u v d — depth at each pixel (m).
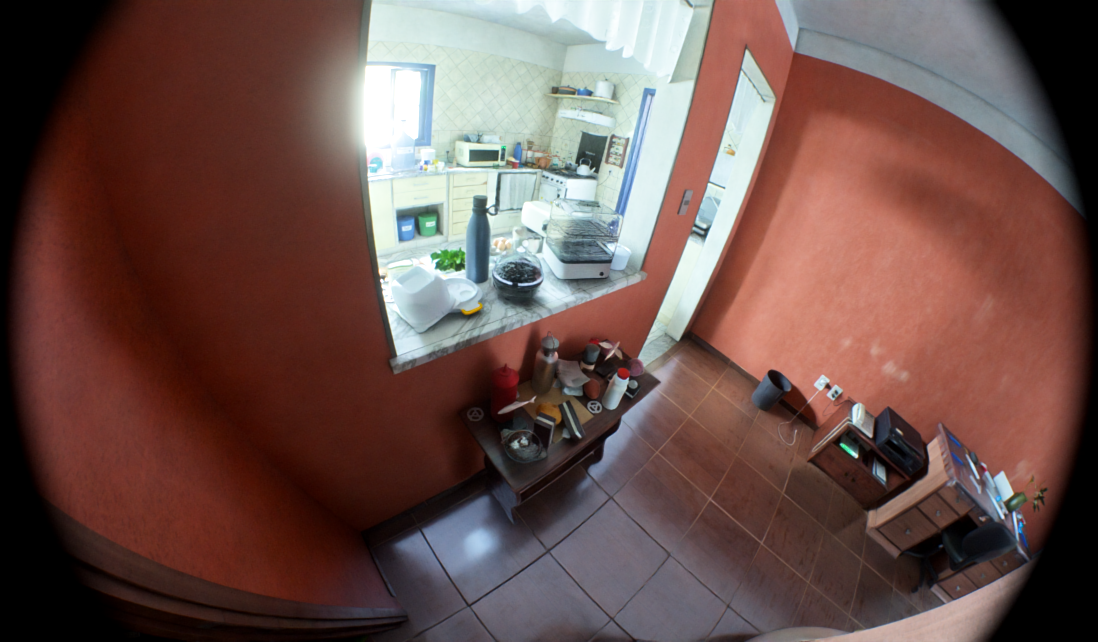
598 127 3.429
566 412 0.908
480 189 3.261
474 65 2.753
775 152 1.561
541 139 4.002
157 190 0.170
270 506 0.399
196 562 0.132
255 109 0.229
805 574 0.926
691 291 2.292
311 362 0.498
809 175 1.436
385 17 1.833
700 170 1.115
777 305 1.898
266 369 0.428
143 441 0.138
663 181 1.010
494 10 2.119
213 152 0.215
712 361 2.373
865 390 1.430
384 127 4.468
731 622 0.796
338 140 0.341
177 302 0.254
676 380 2.125
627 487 1.405
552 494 1.332
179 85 0.128
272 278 0.372
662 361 2.281
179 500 0.161
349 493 0.776
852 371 1.503
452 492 1.252
